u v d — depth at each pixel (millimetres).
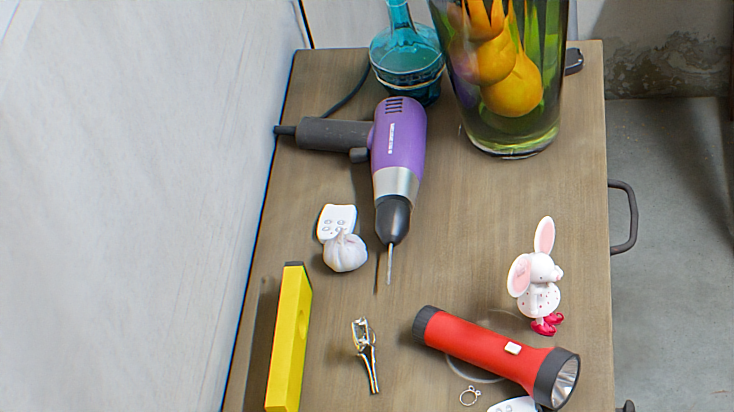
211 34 1349
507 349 1308
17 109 897
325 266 1452
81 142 1004
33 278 912
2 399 860
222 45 1387
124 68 1100
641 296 2425
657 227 2540
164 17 1205
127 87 1106
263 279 1440
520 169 1552
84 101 1013
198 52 1303
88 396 1001
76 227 989
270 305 1416
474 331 1333
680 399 2272
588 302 1417
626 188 1669
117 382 1060
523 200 1519
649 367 2317
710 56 2692
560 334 1388
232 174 1407
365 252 1437
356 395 1337
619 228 2539
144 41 1150
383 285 1434
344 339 1385
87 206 1012
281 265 1454
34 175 920
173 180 1215
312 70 1672
